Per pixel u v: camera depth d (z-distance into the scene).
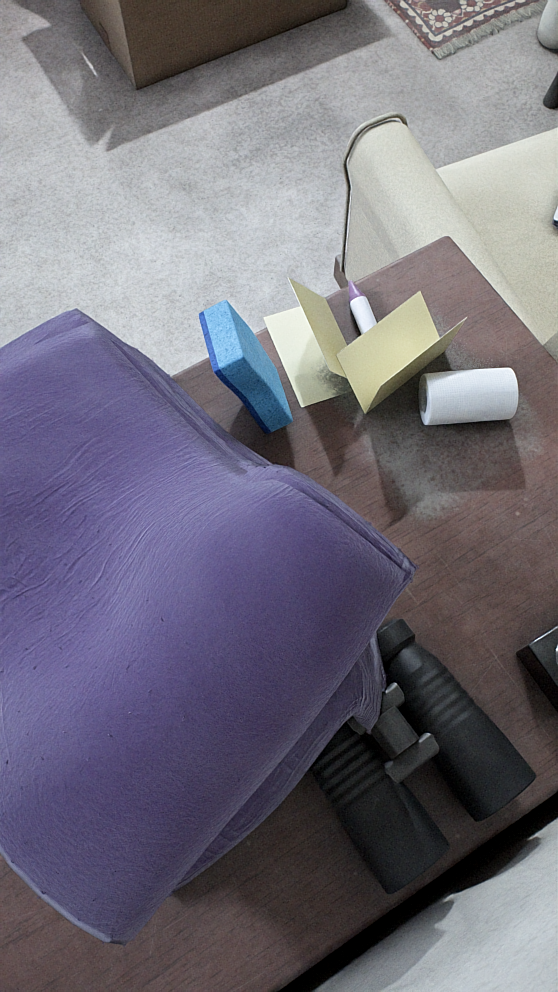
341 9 1.976
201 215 1.733
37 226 1.718
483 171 1.264
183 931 0.530
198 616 0.414
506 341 0.705
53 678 0.453
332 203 1.749
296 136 1.821
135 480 0.521
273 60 1.910
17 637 0.483
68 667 0.453
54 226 1.719
